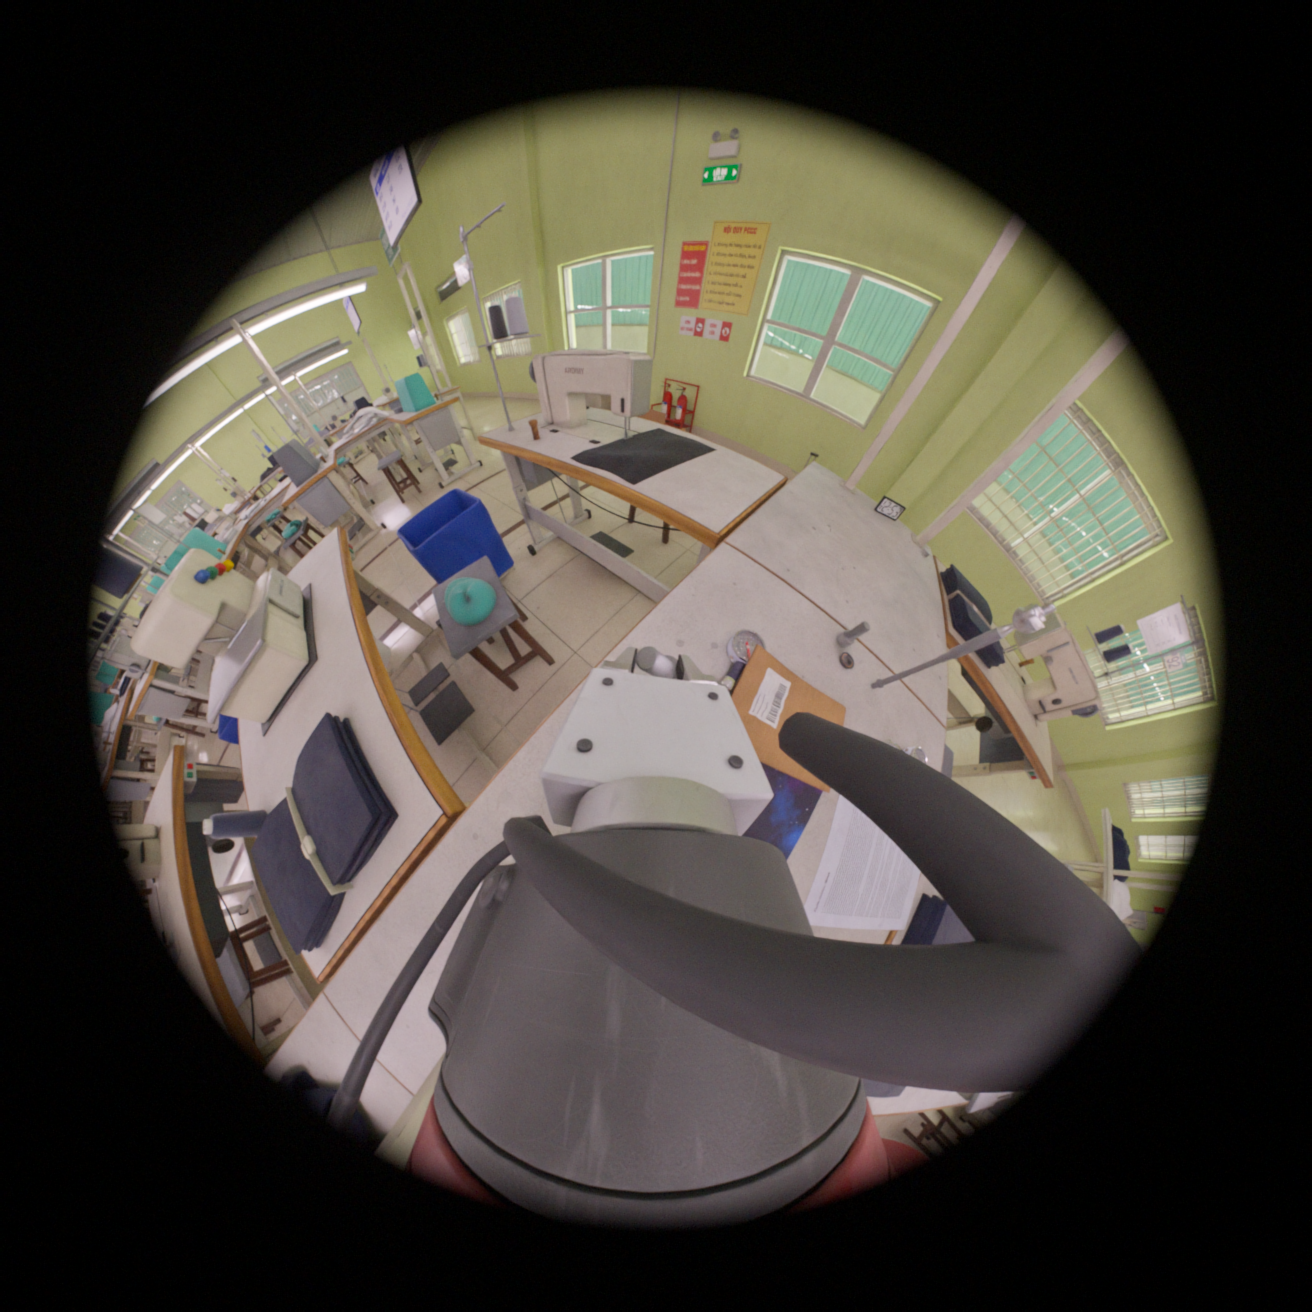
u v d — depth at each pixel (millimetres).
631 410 520
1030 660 445
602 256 882
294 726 206
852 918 201
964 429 725
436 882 184
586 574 1321
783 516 533
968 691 1321
